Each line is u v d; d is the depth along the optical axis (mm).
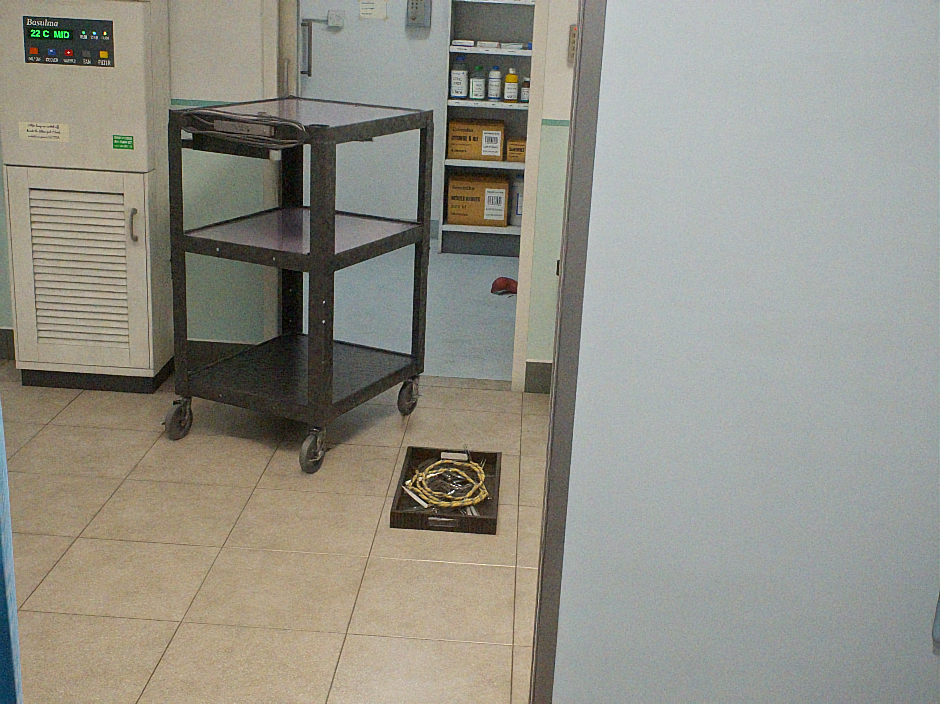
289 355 4252
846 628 1413
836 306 1302
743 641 1425
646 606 1418
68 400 4271
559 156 4328
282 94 4356
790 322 1310
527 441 4107
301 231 3965
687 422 1349
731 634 1423
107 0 3960
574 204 1283
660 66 1239
